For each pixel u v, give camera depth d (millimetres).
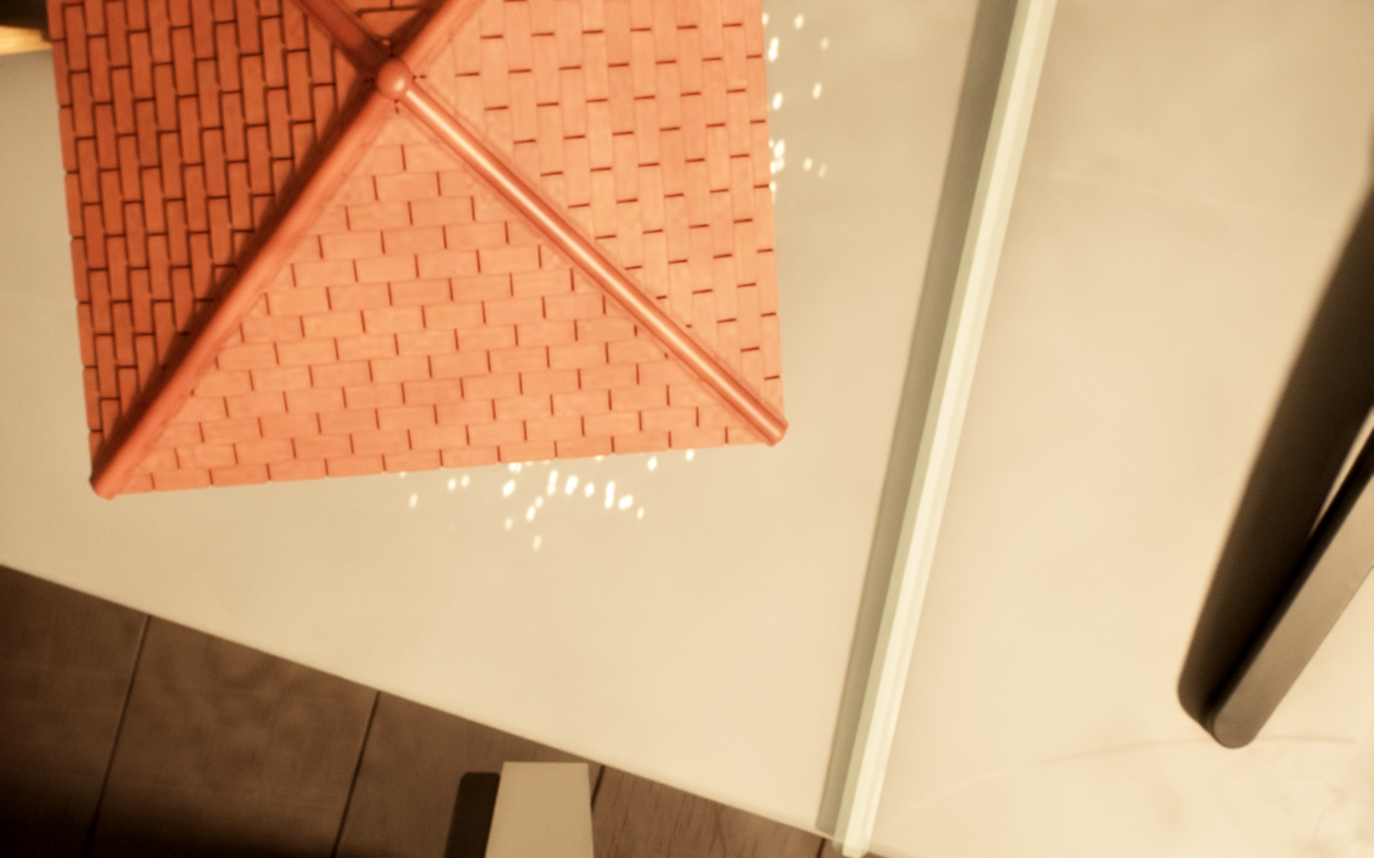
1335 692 360
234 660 1261
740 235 234
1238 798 361
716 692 354
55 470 344
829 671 355
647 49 225
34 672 1256
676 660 353
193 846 1273
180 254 225
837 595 354
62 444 344
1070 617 356
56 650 1255
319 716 1268
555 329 228
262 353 226
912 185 346
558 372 231
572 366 230
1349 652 359
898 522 353
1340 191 350
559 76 219
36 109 338
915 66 344
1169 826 361
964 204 347
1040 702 357
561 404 234
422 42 208
